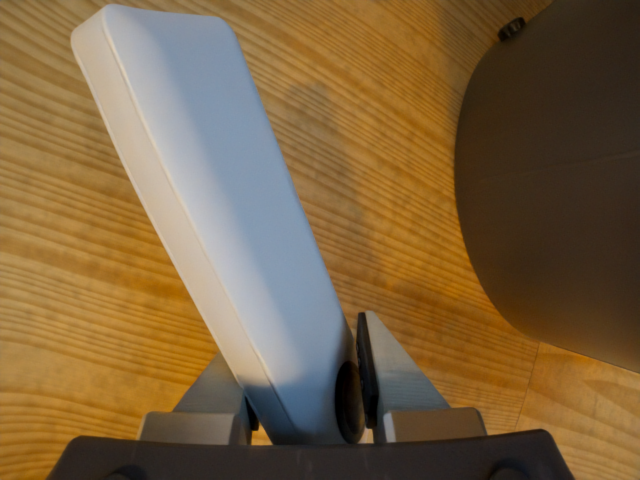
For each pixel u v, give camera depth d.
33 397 0.137
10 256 0.133
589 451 0.317
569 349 0.225
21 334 0.135
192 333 0.165
